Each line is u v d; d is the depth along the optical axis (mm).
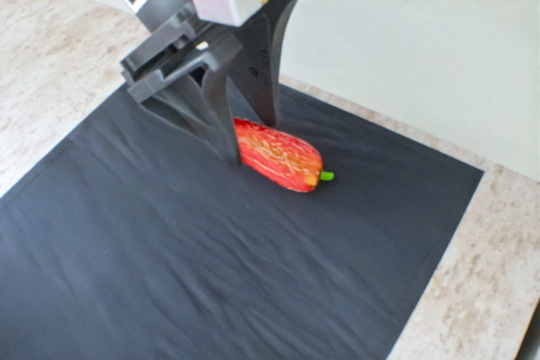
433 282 400
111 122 500
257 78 394
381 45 449
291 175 418
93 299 399
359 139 480
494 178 453
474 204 438
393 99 480
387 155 469
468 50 407
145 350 375
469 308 387
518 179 451
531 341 424
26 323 388
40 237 431
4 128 502
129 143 485
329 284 401
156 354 373
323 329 381
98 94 523
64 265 416
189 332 382
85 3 611
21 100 523
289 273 407
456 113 452
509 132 435
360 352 370
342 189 450
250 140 398
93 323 388
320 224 431
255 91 405
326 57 490
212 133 384
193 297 398
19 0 621
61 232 433
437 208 436
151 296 399
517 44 381
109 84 531
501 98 419
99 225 436
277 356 371
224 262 414
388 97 482
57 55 560
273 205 443
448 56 420
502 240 418
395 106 484
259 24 357
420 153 469
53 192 456
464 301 390
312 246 420
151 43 330
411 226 427
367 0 427
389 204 440
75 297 400
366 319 384
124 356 373
